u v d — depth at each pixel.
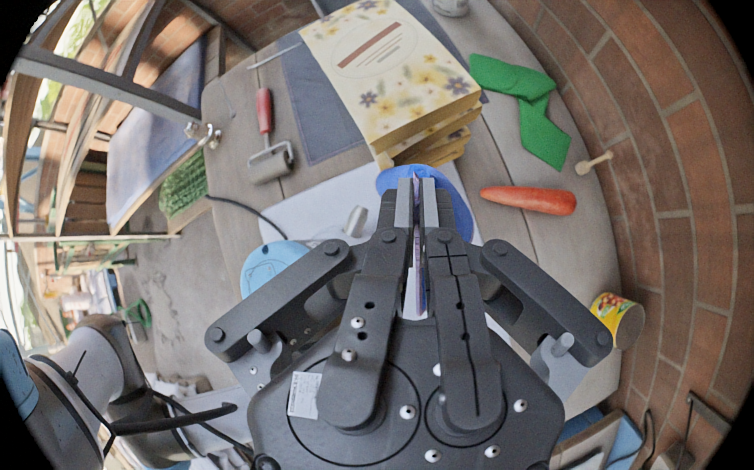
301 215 0.447
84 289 2.093
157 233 1.292
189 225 1.473
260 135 0.467
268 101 0.441
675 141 0.132
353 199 0.431
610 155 0.254
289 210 0.452
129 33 0.319
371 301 0.070
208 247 1.436
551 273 0.374
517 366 0.057
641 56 0.121
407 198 0.113
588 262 0.359
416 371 0.060
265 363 0.070
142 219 1.615
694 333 0.114
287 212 0.453
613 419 0.279
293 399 0.055
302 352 0.232
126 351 0.133
